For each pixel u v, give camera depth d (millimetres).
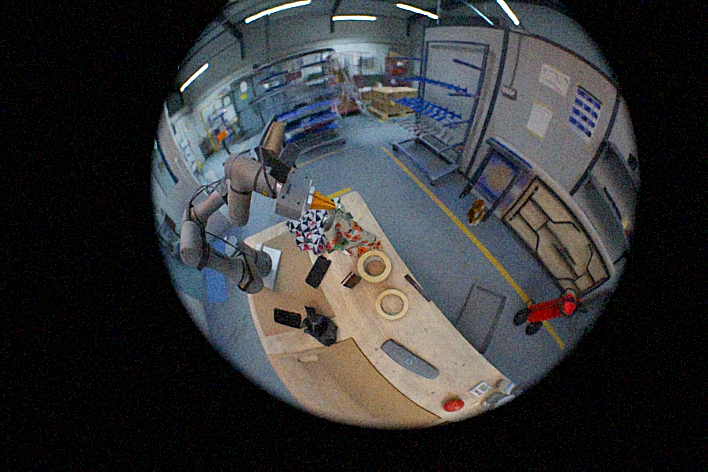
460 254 1203
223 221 1009
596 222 381
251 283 223
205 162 2344
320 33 3215
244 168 188
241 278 197
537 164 968
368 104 4044
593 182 356
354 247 511
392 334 313
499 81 988
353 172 1961
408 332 319
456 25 934
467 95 1086
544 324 425
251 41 1664
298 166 2039
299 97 1875
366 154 2265
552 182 847
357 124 3114
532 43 458
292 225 507
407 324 341
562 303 284
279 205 223
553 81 509
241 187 190
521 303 730
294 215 249
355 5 2714
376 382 154
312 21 2628
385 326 334
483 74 1027
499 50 784
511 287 884
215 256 137
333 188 1743
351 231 408
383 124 3111
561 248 738
